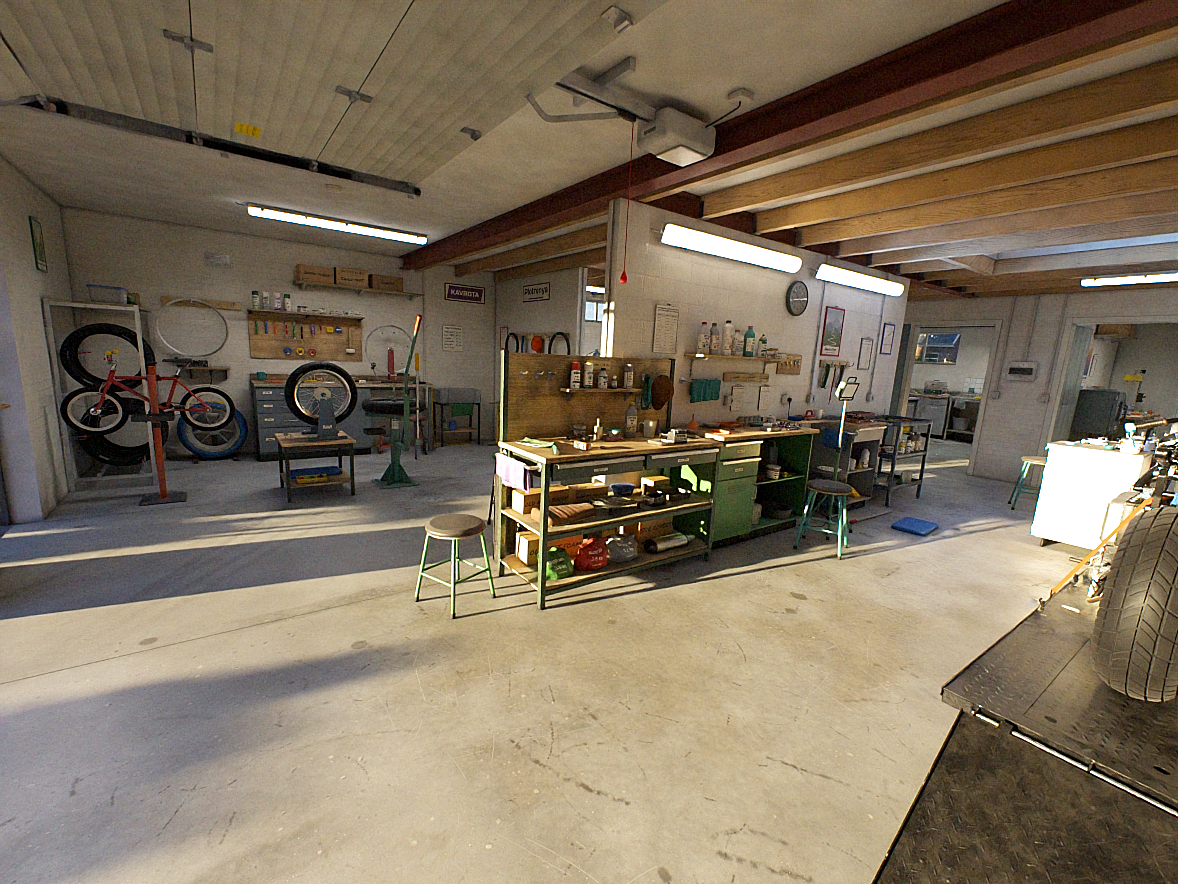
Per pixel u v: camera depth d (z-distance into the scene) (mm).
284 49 1829
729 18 1759
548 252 5304
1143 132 2353
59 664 2179
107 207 4968
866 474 5204
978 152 2380
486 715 1989
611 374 3447
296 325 6281
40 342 4064
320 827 1504
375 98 2155
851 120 2121
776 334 4488
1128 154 2394
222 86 2125
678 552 3432
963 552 4063
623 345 3507
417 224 4950
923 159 2522
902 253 4838
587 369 3237
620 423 3570
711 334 3843
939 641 2707
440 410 7550
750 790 1705
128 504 4211
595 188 3458
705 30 1828
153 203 4709
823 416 4854
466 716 1978
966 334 10705
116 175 3923
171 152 3353
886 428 5182
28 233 4021
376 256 6685
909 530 4467
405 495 4835
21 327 3684
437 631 2556
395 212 4546
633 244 3406
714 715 2053
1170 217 3511
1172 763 1415
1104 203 3326
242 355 6034
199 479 5033
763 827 1574
